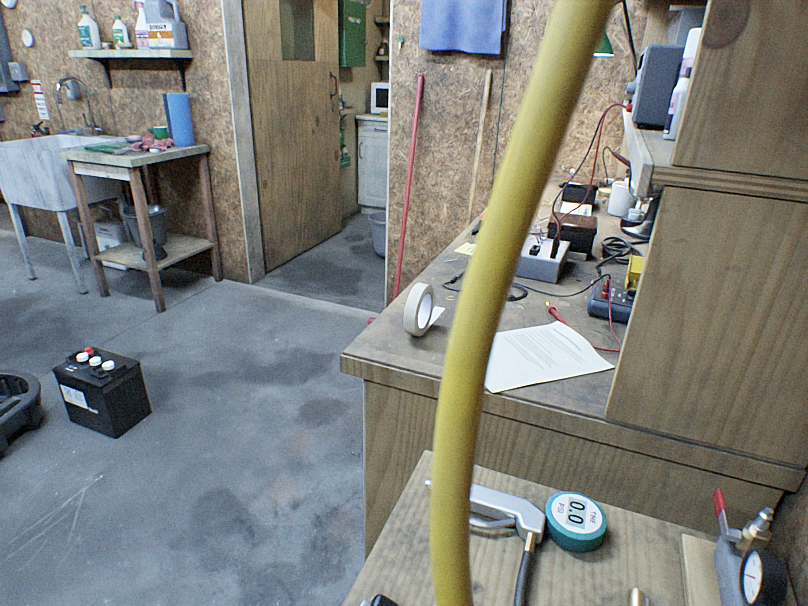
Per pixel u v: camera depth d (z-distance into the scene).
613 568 0.538
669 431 0.595
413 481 0.648
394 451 0.798
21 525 1.452
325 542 1.457
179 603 1.266
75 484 1.610
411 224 2.521
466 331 0.163
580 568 0.538
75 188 2.605
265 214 3.141
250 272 3.085
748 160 0.455
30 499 1.543
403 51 2.192
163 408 1.990
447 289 0.970
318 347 2.466
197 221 3.081
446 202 2.402
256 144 2.923
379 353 0.748
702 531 0.639
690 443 0.590
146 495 1.585
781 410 0.533
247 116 2.773
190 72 2.664
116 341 2.447
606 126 2.002
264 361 2.333
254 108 2.841
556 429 0.654
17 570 1.319
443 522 0.177
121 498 1.568
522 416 0.666
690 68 0.653
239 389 2.127
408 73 2.223
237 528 1.488
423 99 2.245
